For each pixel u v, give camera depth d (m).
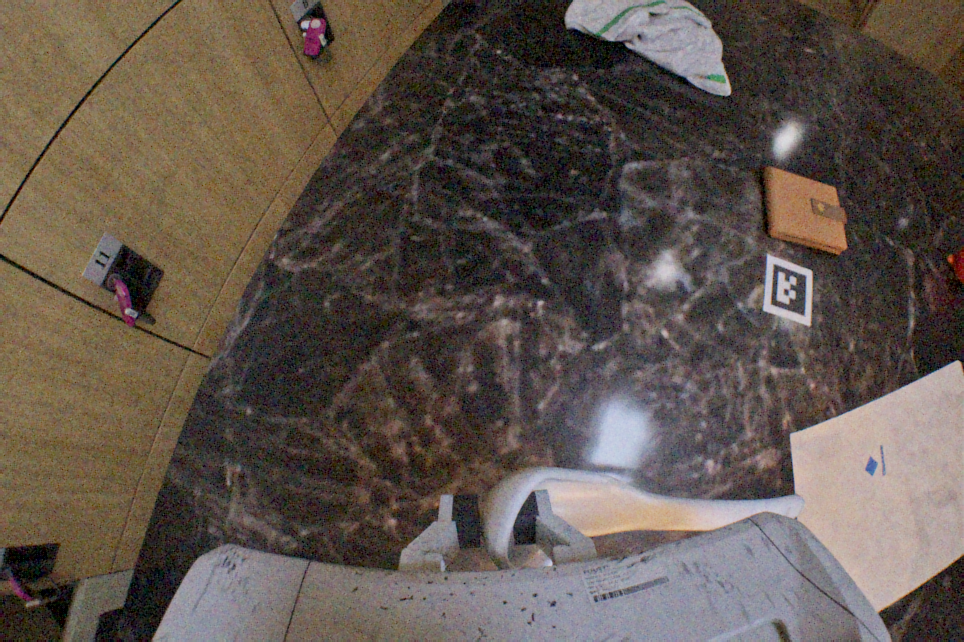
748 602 0.061
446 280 0.395
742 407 0.308
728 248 0.384
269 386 0.354
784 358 0.322
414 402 0.342
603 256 0.393
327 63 0.600
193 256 0.457
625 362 0.343
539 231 0.412
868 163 0.420
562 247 0.401
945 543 0.174
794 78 0.506
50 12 0.178
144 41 0.289
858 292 0.339
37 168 0.216
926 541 0.185
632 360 0.343
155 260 0.394
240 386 0.355
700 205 0.410
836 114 0.467
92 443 0.306
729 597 0.064
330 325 0.382
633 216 0.411
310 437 0.330
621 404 0.326
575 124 0.475
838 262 0.359
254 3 0.411
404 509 0.296
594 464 0.304
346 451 0.323
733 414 0.306
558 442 0.316
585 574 0.085
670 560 0.083
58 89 0.215
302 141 0.614
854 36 0.580
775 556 0.072
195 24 0.343
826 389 0.298
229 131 0.460
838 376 0.302
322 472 0.313
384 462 0.317
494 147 0.466
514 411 0.333
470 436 0.325
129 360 0.369
